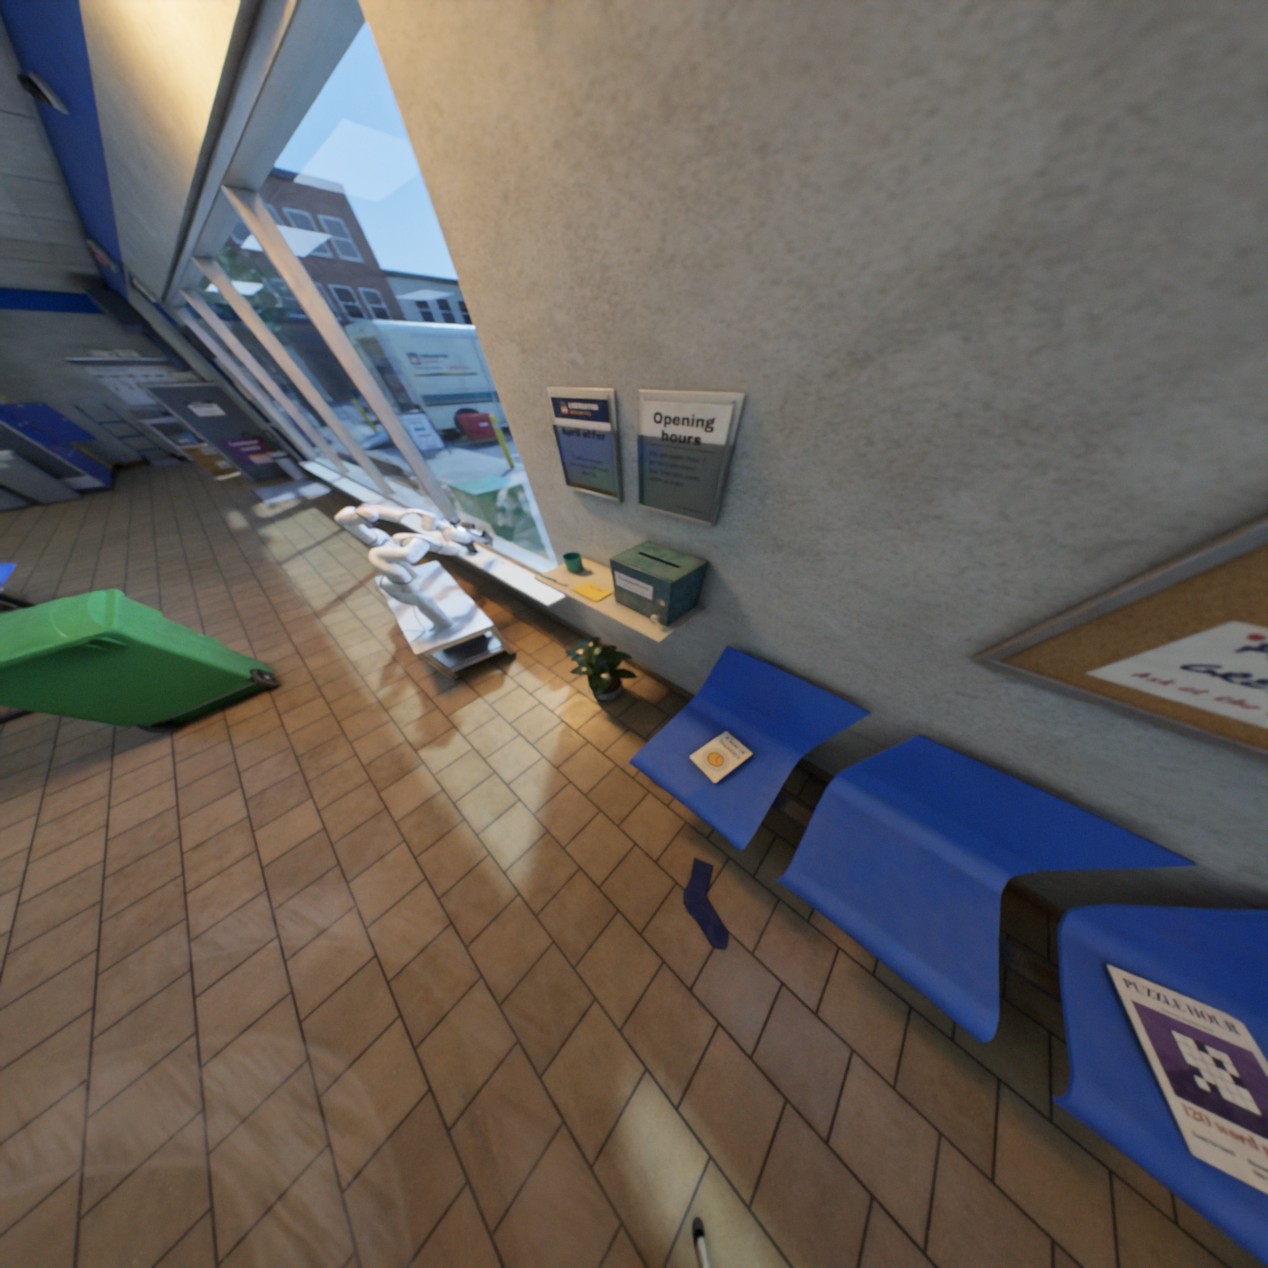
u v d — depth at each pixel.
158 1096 0.778
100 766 1.435
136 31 0.771
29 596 2.544
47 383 5.123
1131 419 0.318
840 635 0.746
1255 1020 0.622
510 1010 0.877
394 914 1.034
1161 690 0.444
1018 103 0.252
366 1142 0.729
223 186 1.045
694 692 1.579
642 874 1.109
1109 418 0.326
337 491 4.683
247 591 2.569
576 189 0.462
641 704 1.668
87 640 1.168
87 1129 0.745
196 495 4.601
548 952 0.963
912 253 0.328
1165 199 0.244
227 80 0.723
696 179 0.384
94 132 1.298
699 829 1.215
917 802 0.874
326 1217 0.665
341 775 1.391
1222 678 0.398
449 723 1.590
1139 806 0.593
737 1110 0.755
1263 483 0.300
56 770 1.422
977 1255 0.630
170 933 1.004
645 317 0.525
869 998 0.887
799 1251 0.634
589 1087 0.782
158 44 0.757
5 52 1.237
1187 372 0.285
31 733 1.570
